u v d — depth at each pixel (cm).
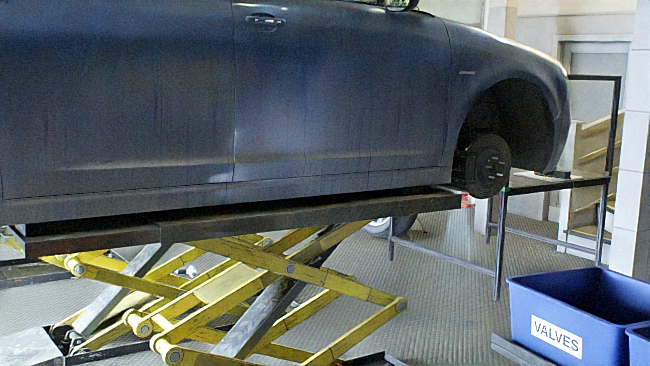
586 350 89.0
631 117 270.7
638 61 266.7
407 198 343.8
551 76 388.9
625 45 721.2
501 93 417.4
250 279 319.6
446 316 498.6
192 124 276.0
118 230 268.2
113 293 430.8
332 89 309.0
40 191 249.5
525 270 616.4
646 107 265.4
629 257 275.5
